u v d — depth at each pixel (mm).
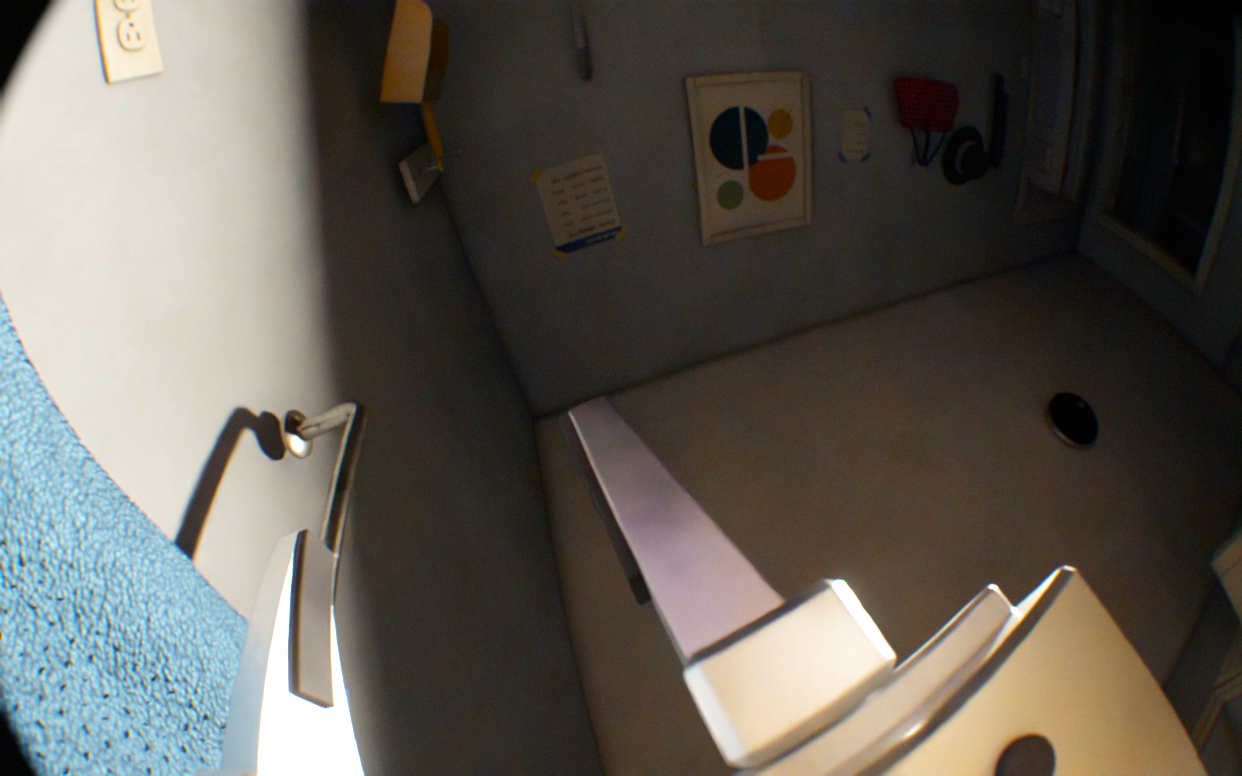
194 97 161
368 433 440
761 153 1278
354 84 517
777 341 1817
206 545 166
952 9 974
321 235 404
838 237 1575
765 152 1278
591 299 1474
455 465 706
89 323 92
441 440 675
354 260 489
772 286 1644
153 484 133
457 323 970
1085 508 944
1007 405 1333
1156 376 1176
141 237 133
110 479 60
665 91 1092
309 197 378
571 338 1547
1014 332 1609
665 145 1203
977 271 1927
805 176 1357
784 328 1795
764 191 1370
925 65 1142
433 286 842
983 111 1302
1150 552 719
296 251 346
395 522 441
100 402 100
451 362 849
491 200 1165
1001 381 1422
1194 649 370
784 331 1806
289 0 274
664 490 55
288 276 328
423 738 306
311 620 53
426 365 697
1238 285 697
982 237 1780
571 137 1116
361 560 346
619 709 919
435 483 596
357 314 476
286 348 311
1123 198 1659
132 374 128
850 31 1037
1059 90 1459
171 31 104
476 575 628
